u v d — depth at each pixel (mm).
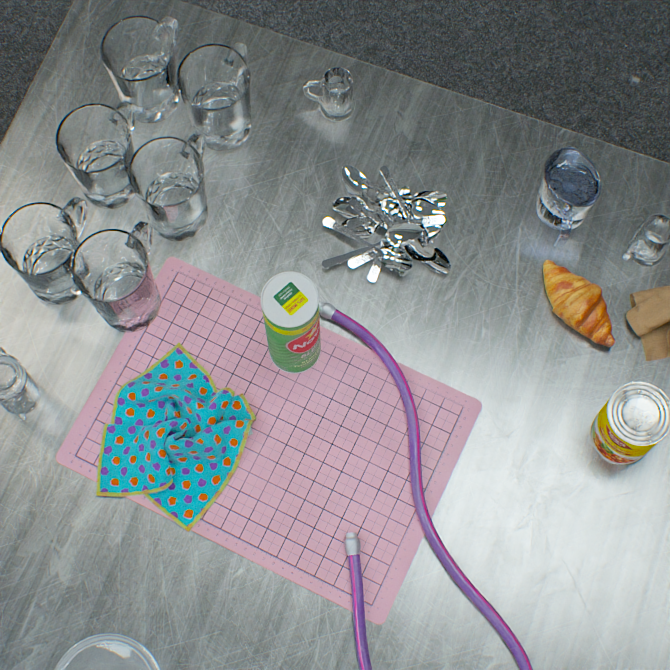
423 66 2646
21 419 1453
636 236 1537
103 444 1487
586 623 1420
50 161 1620
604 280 1560
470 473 1479
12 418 1504
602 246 1576
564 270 1540
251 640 1415
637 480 1475
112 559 1447
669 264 1567
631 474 1477
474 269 1566
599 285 1558
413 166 1615
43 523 1461
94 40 1680
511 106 2613
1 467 1484
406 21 2684
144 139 1630
